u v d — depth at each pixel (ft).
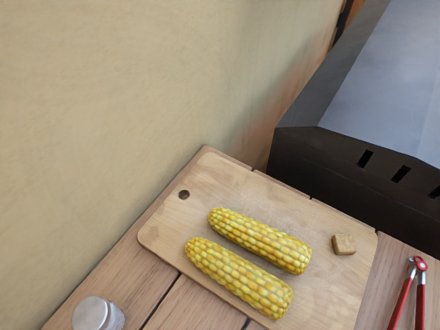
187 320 1.268
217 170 1.718
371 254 1.396
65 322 1.260
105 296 1.329
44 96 0.820
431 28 1.996
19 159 0.838
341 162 1.520
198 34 1.344
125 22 0.952
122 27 0.951
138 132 1.282
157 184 1.648
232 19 1.554
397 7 2.281
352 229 1.479
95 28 0.865
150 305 1.306
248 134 2.791
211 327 1.251
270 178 1.752
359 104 1.515
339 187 1.673
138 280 1.375
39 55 0.757
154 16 1.053
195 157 1.855
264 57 2.240
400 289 1.347
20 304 1.103
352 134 1.372
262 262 1.374
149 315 1.296
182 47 1.283
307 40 3.175
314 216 1.527
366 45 1.922
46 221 1.035
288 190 1.630
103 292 1.340
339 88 1.627
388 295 1.330
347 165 1.510
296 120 1.571
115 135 1.158
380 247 1.477
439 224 1.436
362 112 1.470
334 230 1.476
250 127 2.746
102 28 0.886
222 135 2.200
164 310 1.293
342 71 1.774
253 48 1.977
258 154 3.546
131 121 1.207
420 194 1.370
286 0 2.110
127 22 0.959
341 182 1.632
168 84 1.317
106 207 1.318
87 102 0.964
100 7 0.848
